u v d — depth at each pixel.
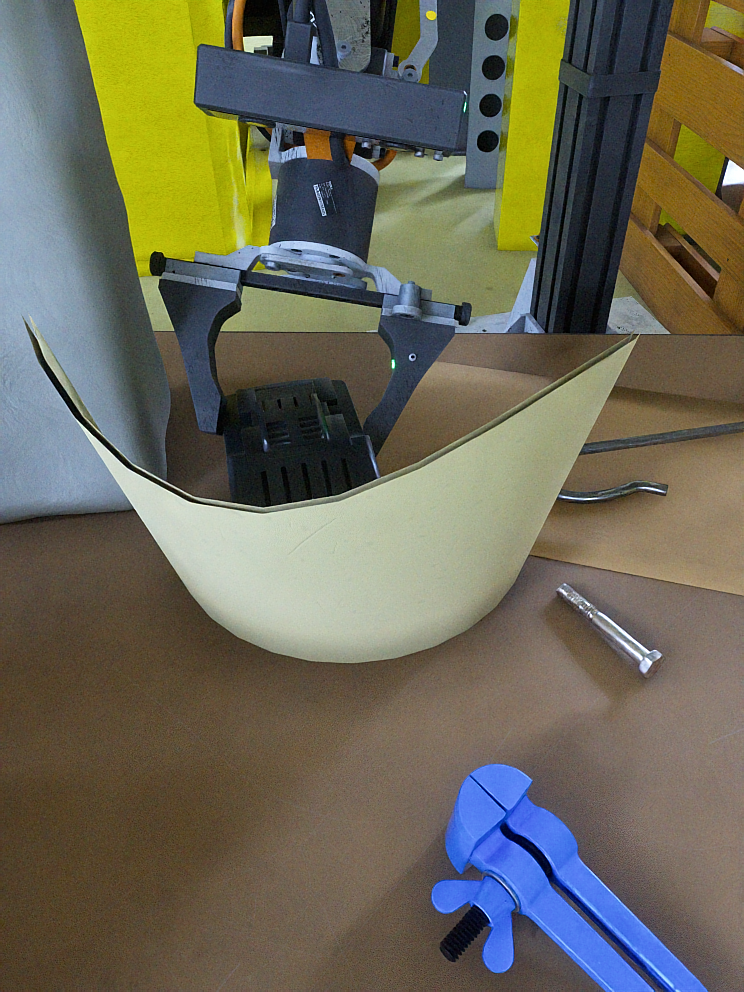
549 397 0.250
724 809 0.313
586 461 0.481
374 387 0.548
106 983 0.269
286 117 0.353
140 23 1.801
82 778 0.327
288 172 0.410
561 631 0.382
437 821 0.311
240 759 0.333
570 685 0.358
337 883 0.293
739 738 0.337
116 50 1.832
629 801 0.316
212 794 0.321
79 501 0.439
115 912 0.287
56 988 0.268
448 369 0.564
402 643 0.359
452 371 0.562
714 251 1.626
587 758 0.331
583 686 0.358
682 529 0.434
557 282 0.750
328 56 0.361
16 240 0.339
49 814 0.316
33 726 0.346
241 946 0.278
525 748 0.335
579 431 0.298
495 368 0.565
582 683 0.359
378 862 0.299
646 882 0.292
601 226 0.714
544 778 0.324
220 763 0.331
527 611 0.392
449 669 0.366
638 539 0.429
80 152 0.340
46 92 0.310
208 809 0.316
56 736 0.342
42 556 0.427
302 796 0.320
